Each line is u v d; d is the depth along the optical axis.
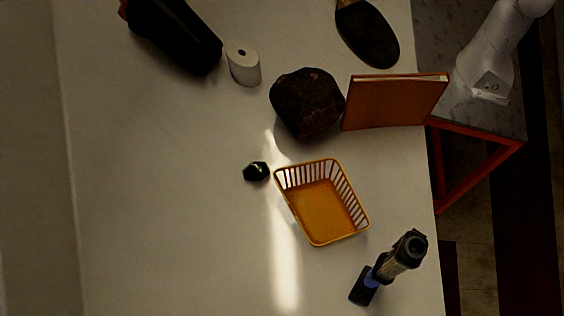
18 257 0.430
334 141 0.723
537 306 2.167
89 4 0.527
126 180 0.536
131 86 0.548
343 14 0.739
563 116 2.431
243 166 0.627
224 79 0.620
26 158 0.451
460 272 1.855
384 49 0.794
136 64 0.553
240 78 0.619
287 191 0.660
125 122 0.541
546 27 2.419
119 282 0.524
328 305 0.692
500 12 0.789
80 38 0.519
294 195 0.668
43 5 0.493
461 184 1.462
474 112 0.985
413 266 0.446
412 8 0.893
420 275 0.814
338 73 0.738
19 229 0.434
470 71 0.939
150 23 0.508
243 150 0.628
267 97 0.657
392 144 0.798
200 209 0.586
